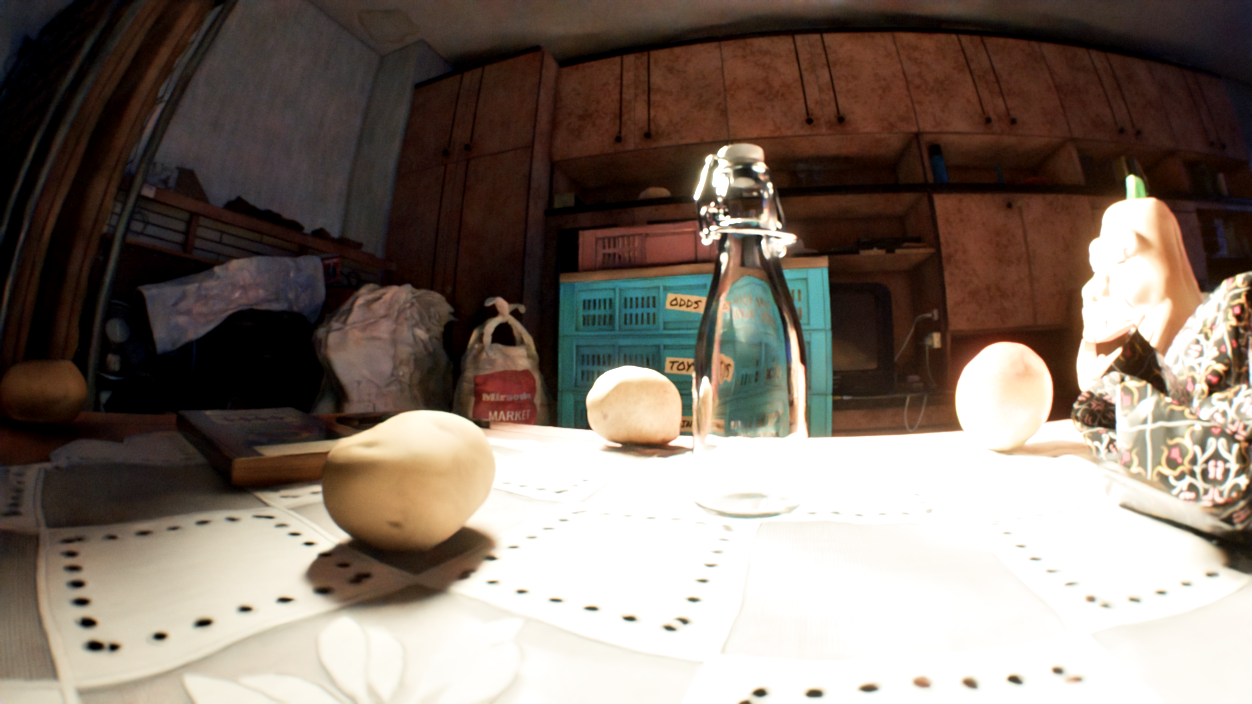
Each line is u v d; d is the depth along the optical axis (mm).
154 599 57
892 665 67
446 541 157
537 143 2112
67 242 358
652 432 374
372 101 2489
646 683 77
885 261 1857
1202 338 123
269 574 93
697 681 76
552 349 2065
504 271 1991
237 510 131
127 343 749
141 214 945
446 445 153
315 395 1087
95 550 60
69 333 344
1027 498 152
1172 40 1329
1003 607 78
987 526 134
